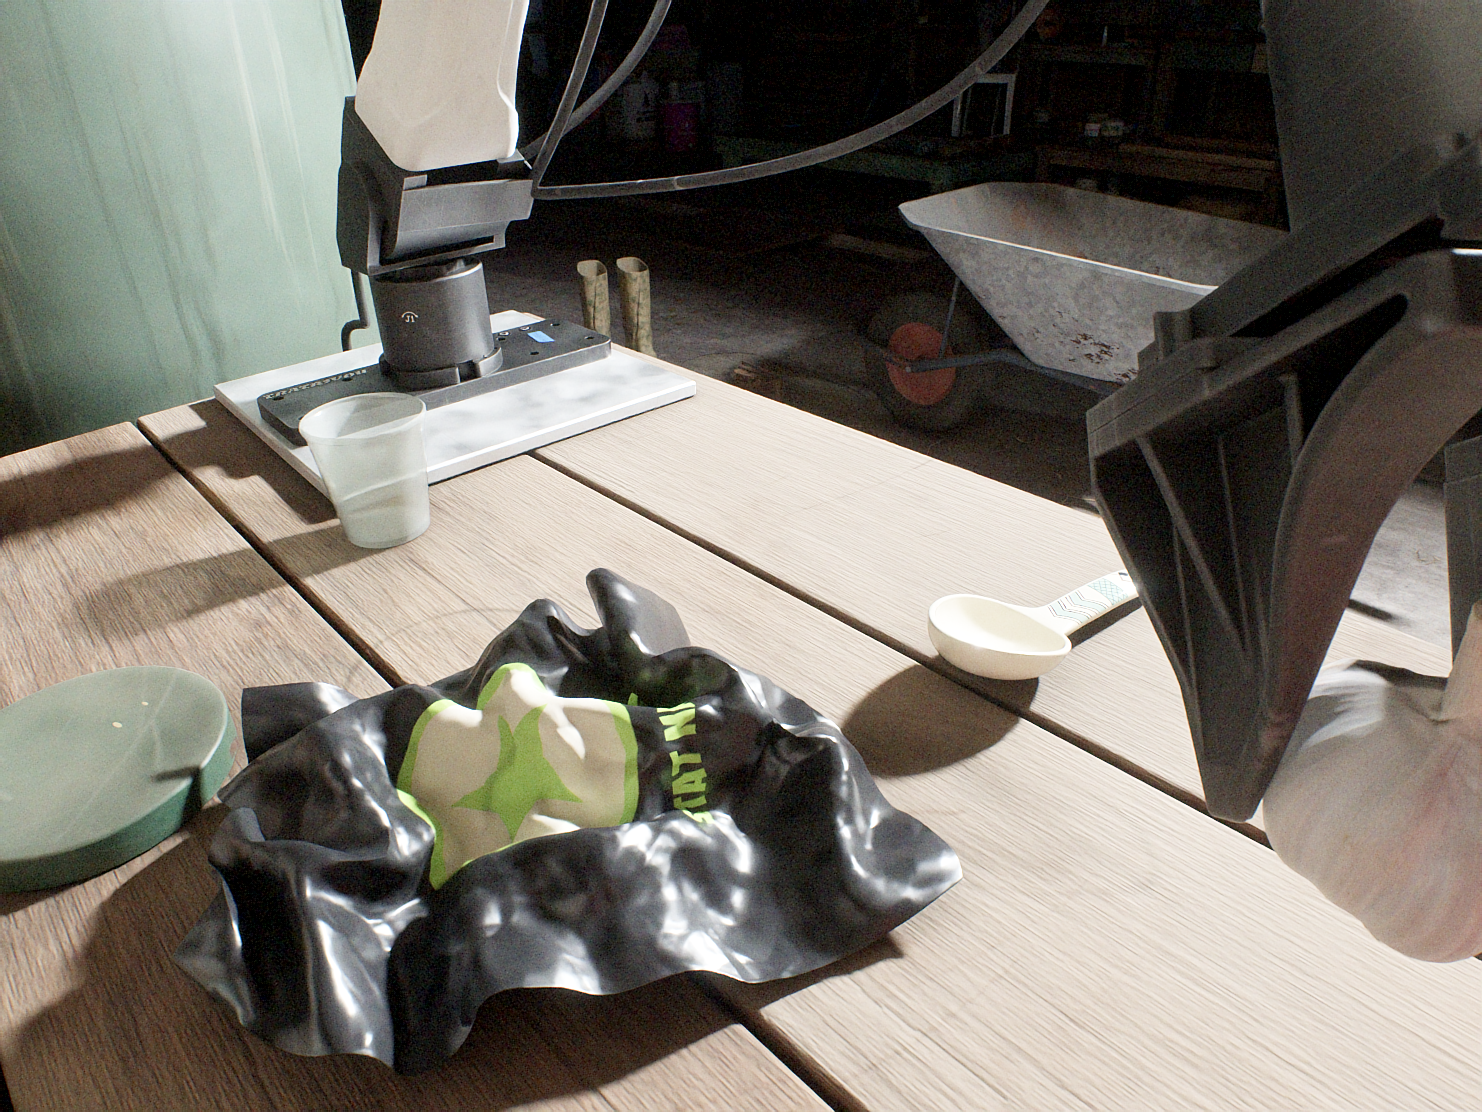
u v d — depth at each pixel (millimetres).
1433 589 1954
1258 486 170
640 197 5894
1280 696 166
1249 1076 206
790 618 366
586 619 369
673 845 241
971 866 261
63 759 287
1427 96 143
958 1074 210
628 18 9595
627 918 227
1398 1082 202
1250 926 240
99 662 351
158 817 270
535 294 4038
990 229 2408
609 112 7512
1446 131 141
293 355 734
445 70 416
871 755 300
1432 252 107
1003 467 2496
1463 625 201
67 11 539
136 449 524
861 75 7584
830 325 3564
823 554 405
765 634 357
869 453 491
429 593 387
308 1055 200
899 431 2710
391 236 477
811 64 7601
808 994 229
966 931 243
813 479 467
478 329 540
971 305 3752
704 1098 207
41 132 552
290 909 215
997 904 250
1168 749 298
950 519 429
